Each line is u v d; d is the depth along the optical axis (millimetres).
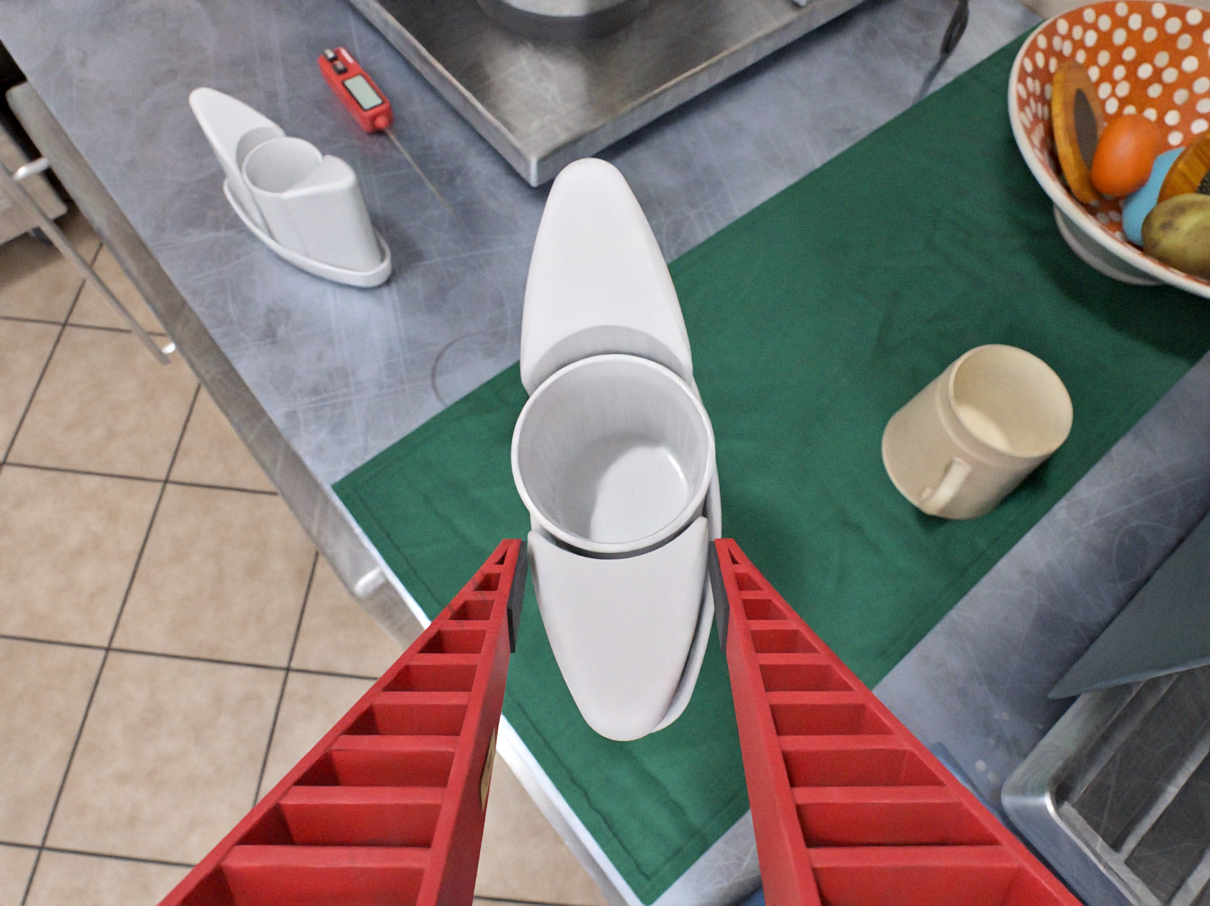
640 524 245
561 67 589
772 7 632
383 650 1319
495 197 586
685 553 174
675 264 569
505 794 1241
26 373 1486
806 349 547
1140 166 520
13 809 1185
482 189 588
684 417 206
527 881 1192
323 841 110
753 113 638
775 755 114
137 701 1261
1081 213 489
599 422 240
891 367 545
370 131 599
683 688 225
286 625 1326
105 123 593
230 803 1209
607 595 168
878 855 98
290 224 512
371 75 629
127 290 1575
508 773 1253
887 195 610
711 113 635
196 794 1211
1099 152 531
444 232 570
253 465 1439
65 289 1567
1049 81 569
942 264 585
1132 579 493
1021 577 489
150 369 1506
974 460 445
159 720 1252
